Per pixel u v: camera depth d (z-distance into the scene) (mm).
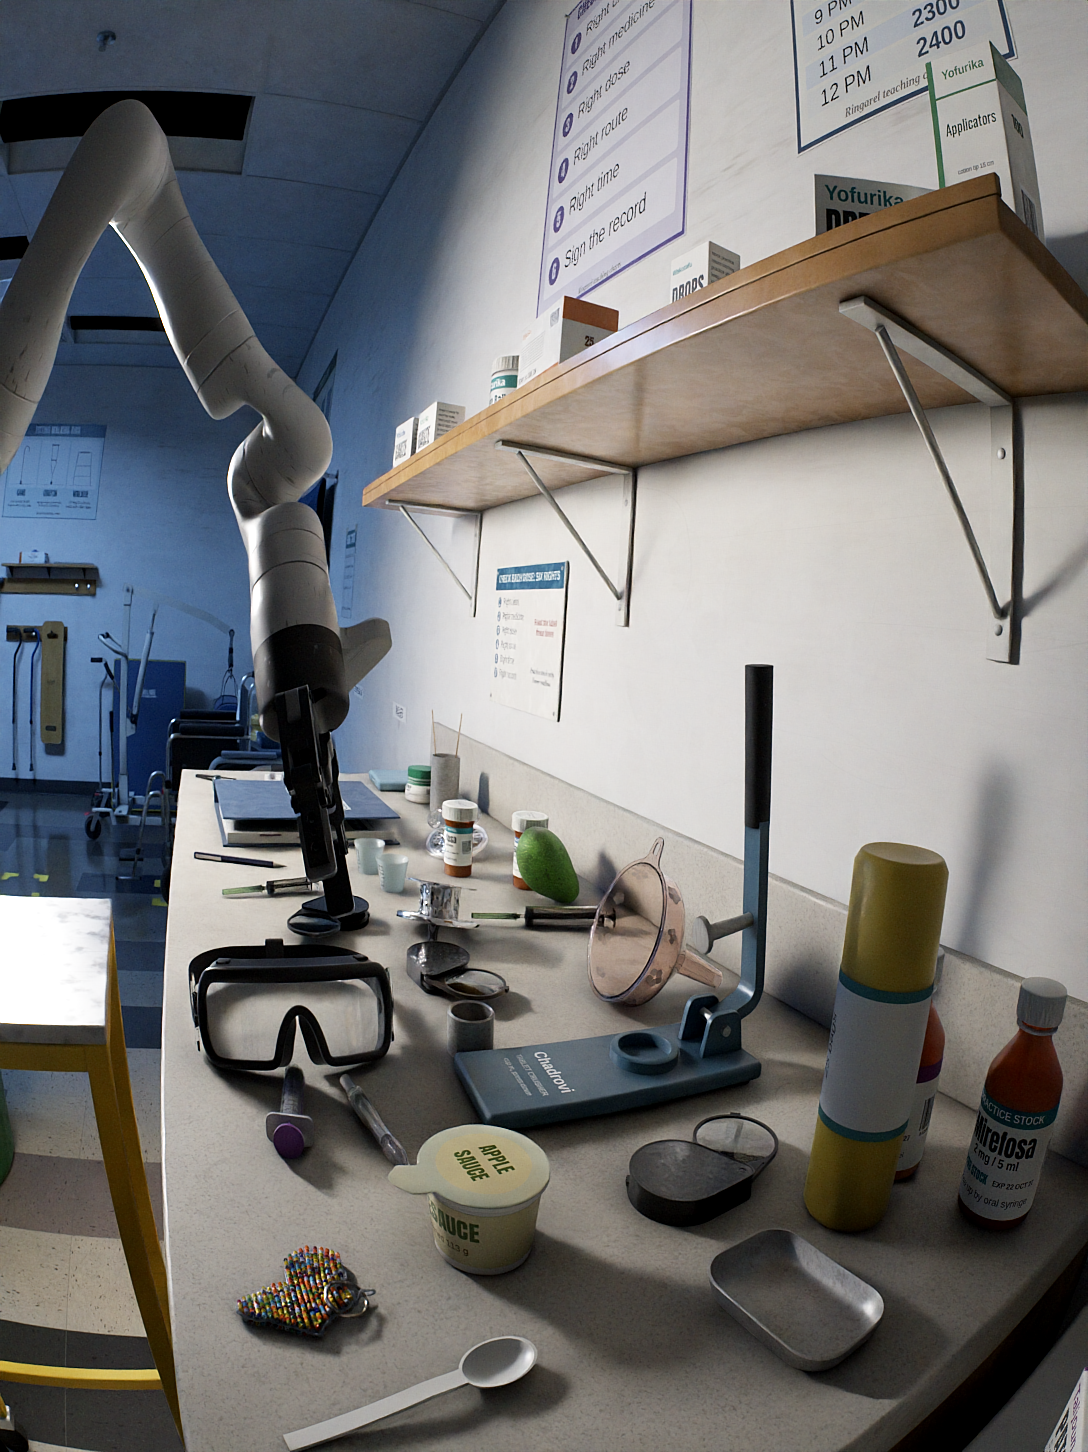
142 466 4878
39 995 551
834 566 746
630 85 1100
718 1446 266
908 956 400
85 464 4623
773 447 825
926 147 601
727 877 853
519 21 1600
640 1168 459
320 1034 536
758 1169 468
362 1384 279
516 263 1501
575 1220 429
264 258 3356
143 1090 1905
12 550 4361
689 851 917
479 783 1518
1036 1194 424
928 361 507
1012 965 547
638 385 706
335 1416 256
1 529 4287
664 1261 397
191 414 5034
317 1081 534
